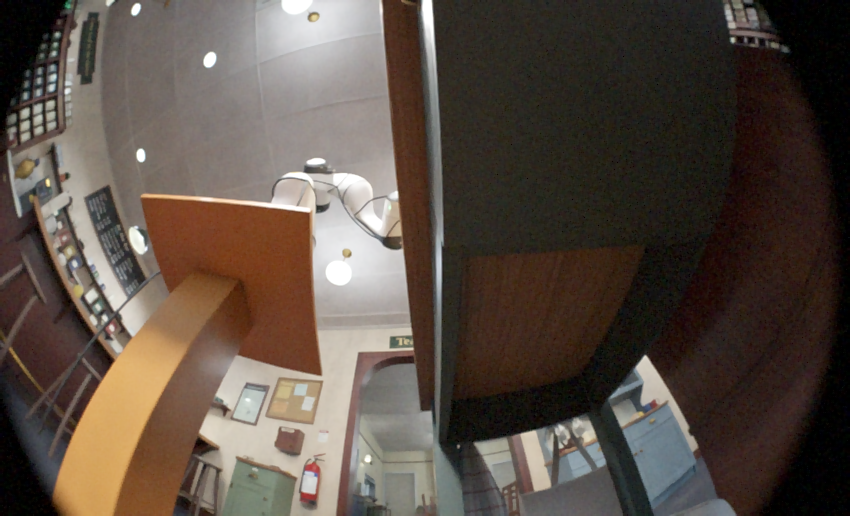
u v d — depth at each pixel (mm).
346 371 2614
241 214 254
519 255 353
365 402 4364
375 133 1956
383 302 2953
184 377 174
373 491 4513
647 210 165
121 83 1010
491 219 174
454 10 96
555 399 529
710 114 95
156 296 2798
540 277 376
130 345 148
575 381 560
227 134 1805
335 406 2215
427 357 474
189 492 988
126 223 2126
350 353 2847
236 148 1903
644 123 123
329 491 1428
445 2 93
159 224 248
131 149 1591
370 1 1275
